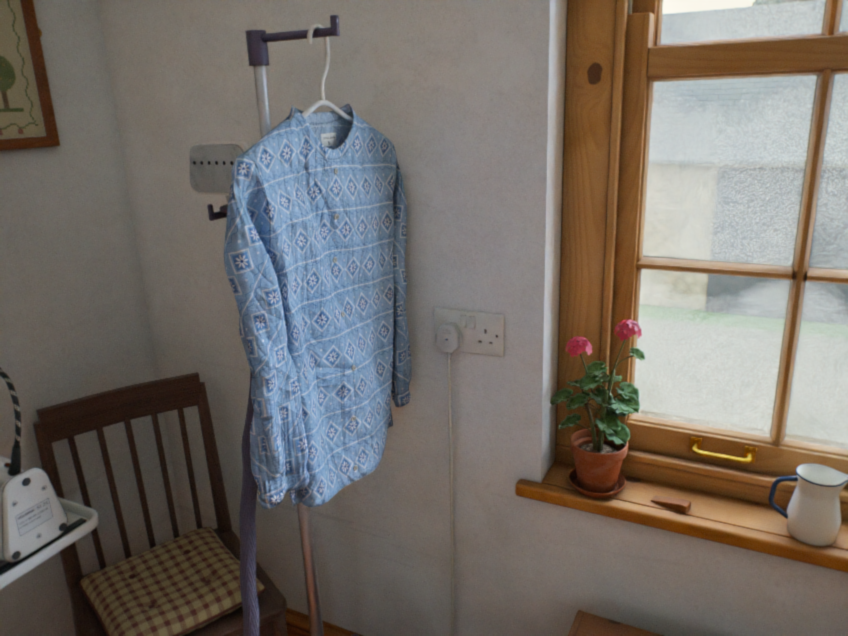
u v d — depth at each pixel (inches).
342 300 46.12
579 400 51.13
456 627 62.47
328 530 66.45
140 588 56.15
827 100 42.29
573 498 51.81
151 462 71.89
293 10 52.13
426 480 59.20
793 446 48.98
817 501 44.56
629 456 53.62
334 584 68.24
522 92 46.05
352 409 47.38
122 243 65.77
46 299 59.39
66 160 59.68
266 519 70.11
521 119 46.60
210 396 68.68
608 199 48.79
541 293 49.52
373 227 47.54
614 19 45.65
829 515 44.51
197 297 65.54
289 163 39.02
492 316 51.41
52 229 59.20
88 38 60.32
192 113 59.43
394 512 61.92
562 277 52.37
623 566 52.82
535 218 48.13
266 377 38.93
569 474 53.61
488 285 51.25
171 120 60.74
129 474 69.47
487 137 48.04
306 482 43.18
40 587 61.82
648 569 51.92
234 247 36.39
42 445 57.36
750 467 50.52
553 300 51.74
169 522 75.08
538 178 47.22
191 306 66.26
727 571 49.09
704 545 49.33
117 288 65.80
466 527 58.68
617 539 52.39
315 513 66.60
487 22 45.79
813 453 48.28
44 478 38.48
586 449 52.43
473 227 50.47
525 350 51.39
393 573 64.14
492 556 58.29
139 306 68.36
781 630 48.51
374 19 49.37
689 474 52.07
